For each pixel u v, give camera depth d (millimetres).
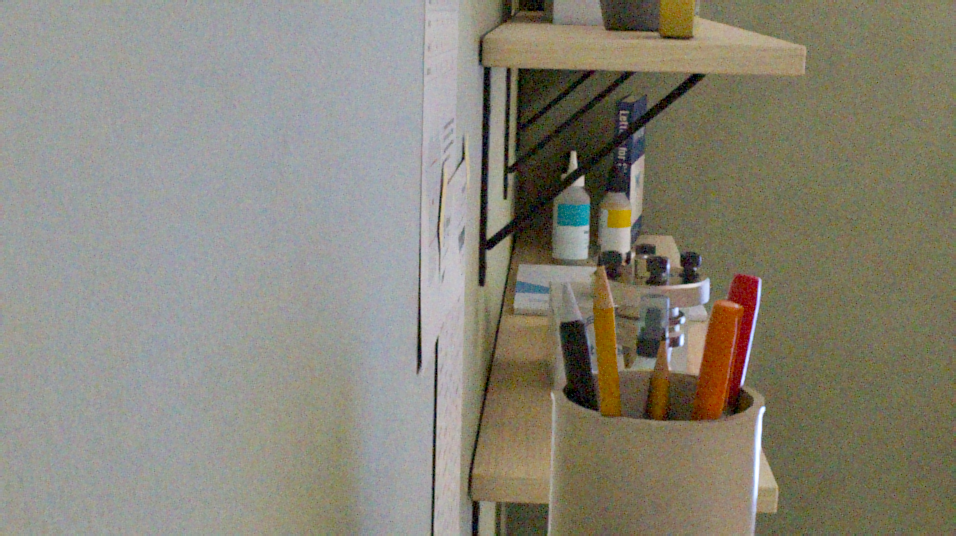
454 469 976
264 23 312
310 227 380
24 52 173
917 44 2314
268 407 332
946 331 2390
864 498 2446
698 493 549
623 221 2102
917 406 2414
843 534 2458
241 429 303
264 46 313
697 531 552
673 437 544
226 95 279
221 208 278
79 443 198
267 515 335
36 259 179
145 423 231
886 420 2421
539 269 1993
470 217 1091
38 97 178
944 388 2406
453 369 933
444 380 857
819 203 2365
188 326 256
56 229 186
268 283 327
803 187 2362
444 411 865
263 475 329
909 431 2422
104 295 207
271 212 327
